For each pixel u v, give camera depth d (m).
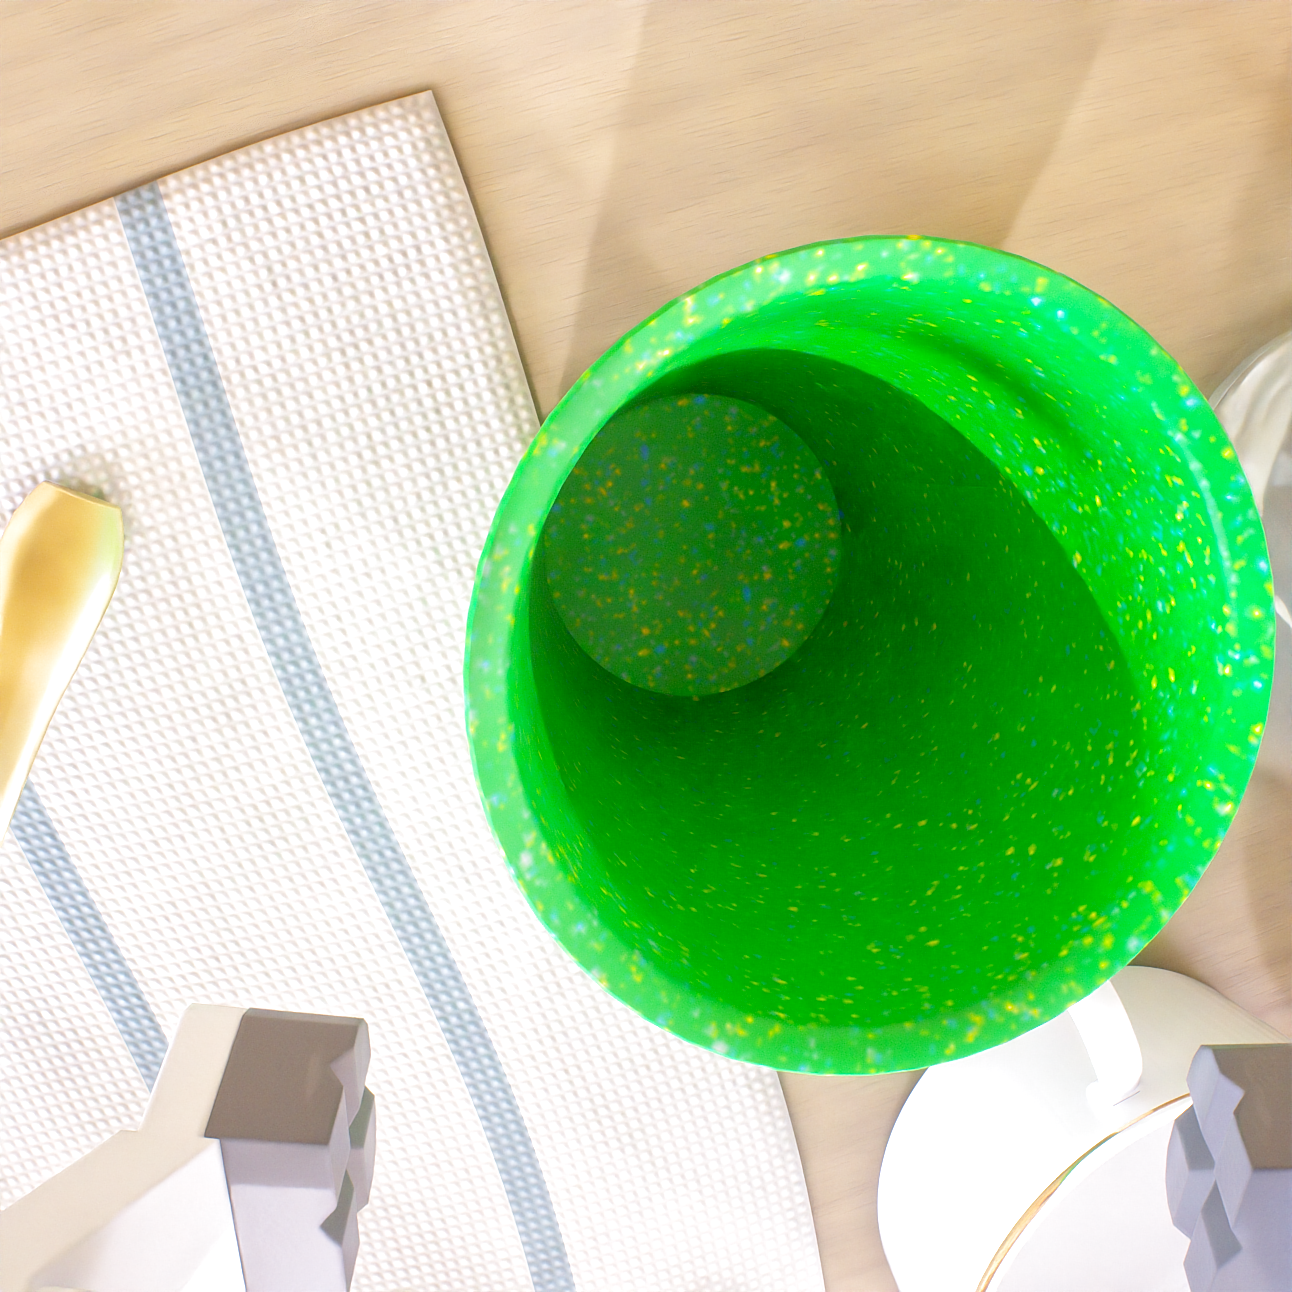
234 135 0.249
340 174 0.251
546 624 0.241
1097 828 0.191
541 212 0.258
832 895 0.206
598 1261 0.291
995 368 0.190
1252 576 0.175
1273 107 0.273
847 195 0.265
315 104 0.250
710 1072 0.287
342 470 0.259
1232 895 0.299
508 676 0.164
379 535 0.262
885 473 0.245
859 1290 0.302
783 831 0.222
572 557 0.261
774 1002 0.179
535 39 0.253
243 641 0.262
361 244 0.254
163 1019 0.271
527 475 0.159
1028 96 0.266
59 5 0.241
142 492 0.256
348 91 0.250
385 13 0.249
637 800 0.217
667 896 0.193
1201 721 0.181
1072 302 0.166
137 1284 0.116
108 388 0.252
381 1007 0.277
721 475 0.262
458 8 0.250
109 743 0.262
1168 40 0.268
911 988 0.184
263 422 0.256
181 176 0.247
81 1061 0.271
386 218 0.253
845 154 0.264
